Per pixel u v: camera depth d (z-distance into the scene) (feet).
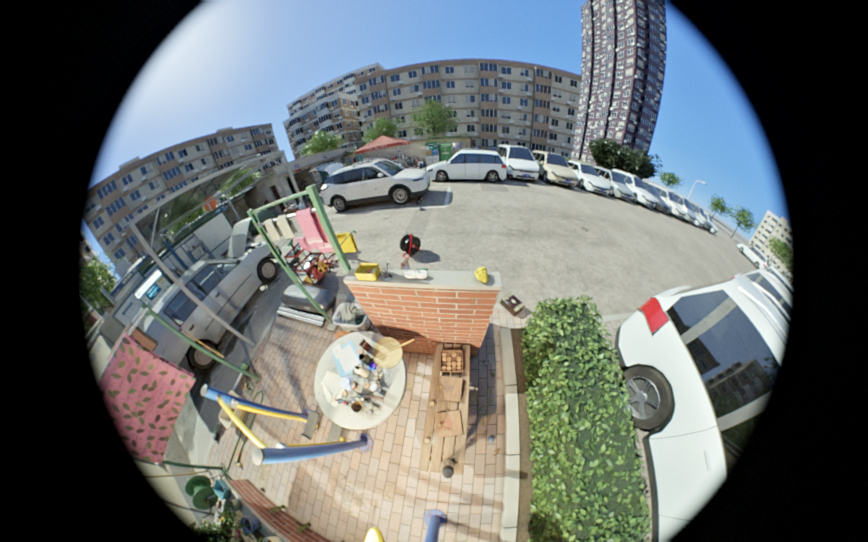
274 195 25.291
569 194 20.350
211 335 4.761
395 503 2.146
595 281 7.660
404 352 6.133
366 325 6.744
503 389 4.732
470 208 15.787
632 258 8.730
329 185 16.856
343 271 10.138
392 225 14.258
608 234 11.497
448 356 4.601
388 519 1.719
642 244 10.051
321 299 7.282
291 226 3.472
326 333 6.802
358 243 12.575
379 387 3.109
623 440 1.307
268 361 5.414
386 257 10.816
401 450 3.466
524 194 19.146
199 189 3.426
